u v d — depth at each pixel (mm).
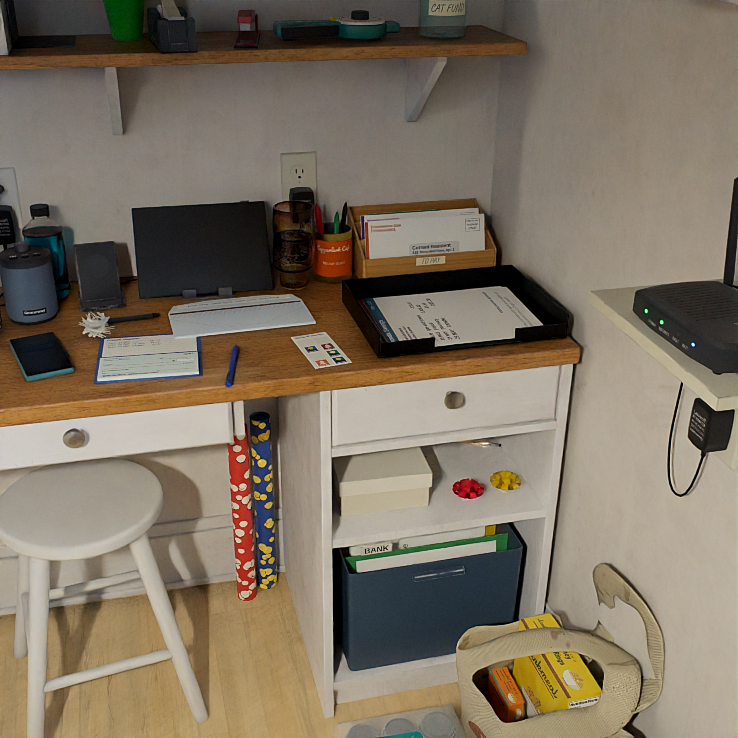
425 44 1584
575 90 1563
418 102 1766
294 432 1847
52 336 1582
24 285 1606
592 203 1547
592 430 1633
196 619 2095
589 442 1649
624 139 1428
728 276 1106
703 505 1323
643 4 1338
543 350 1578
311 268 1901
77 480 1774
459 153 1916
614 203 1477
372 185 1900
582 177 1572
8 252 1624
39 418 1403
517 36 1764
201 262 1763
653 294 1063
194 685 1810
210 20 1689
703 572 1341
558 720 1496
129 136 1742
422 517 1731
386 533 1691
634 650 1568
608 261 1515
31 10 1612
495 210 1960
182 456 2065
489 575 1811
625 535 1556
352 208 1884
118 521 1659
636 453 1492
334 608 1925
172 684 1925
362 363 1528
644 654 1536
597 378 1595
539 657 1611
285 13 1715
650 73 1339
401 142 1876
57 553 1593
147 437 1484
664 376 1388
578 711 1522
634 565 1537
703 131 1232
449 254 1843
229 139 1790
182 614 2109
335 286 1817
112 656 1993
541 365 1585
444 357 1550
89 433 1456
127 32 1576
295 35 1561
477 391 1600
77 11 1630
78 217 1784
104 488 1752
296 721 1844
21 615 1913
